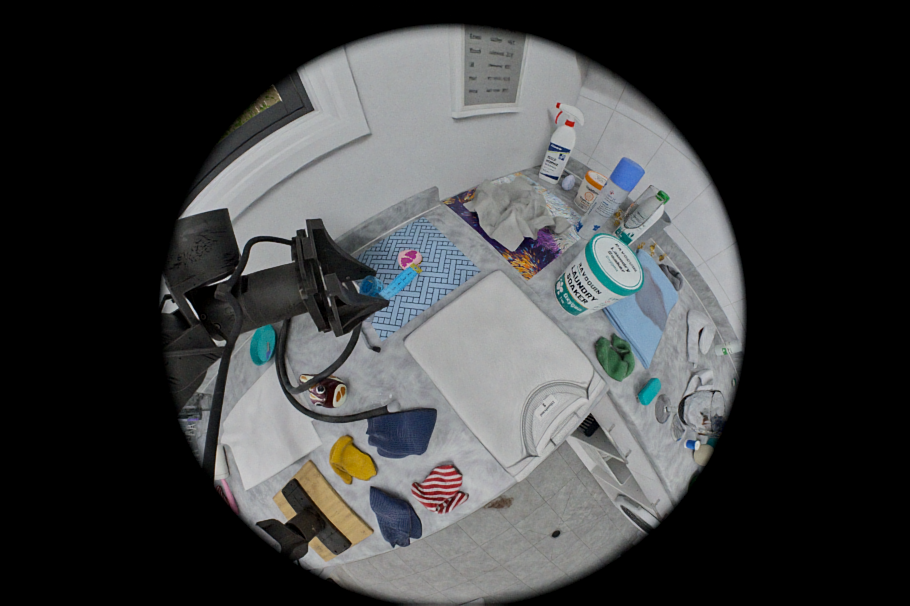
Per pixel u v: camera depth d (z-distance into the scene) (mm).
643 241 431
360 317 219
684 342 317
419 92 208
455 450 281
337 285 128
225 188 135
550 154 439
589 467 805
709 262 285
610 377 309
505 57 174
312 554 172
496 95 258
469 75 198
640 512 389
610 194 288
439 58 158
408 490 254
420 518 232
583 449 850
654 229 366
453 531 794
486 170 483
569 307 340
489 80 218
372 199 365
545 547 688
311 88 118
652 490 278
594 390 265
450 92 230
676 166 240
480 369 291
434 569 658
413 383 324
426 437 267
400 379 327
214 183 119
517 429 253
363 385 323
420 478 263
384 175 332
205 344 70
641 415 272
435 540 765
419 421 279
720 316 293
